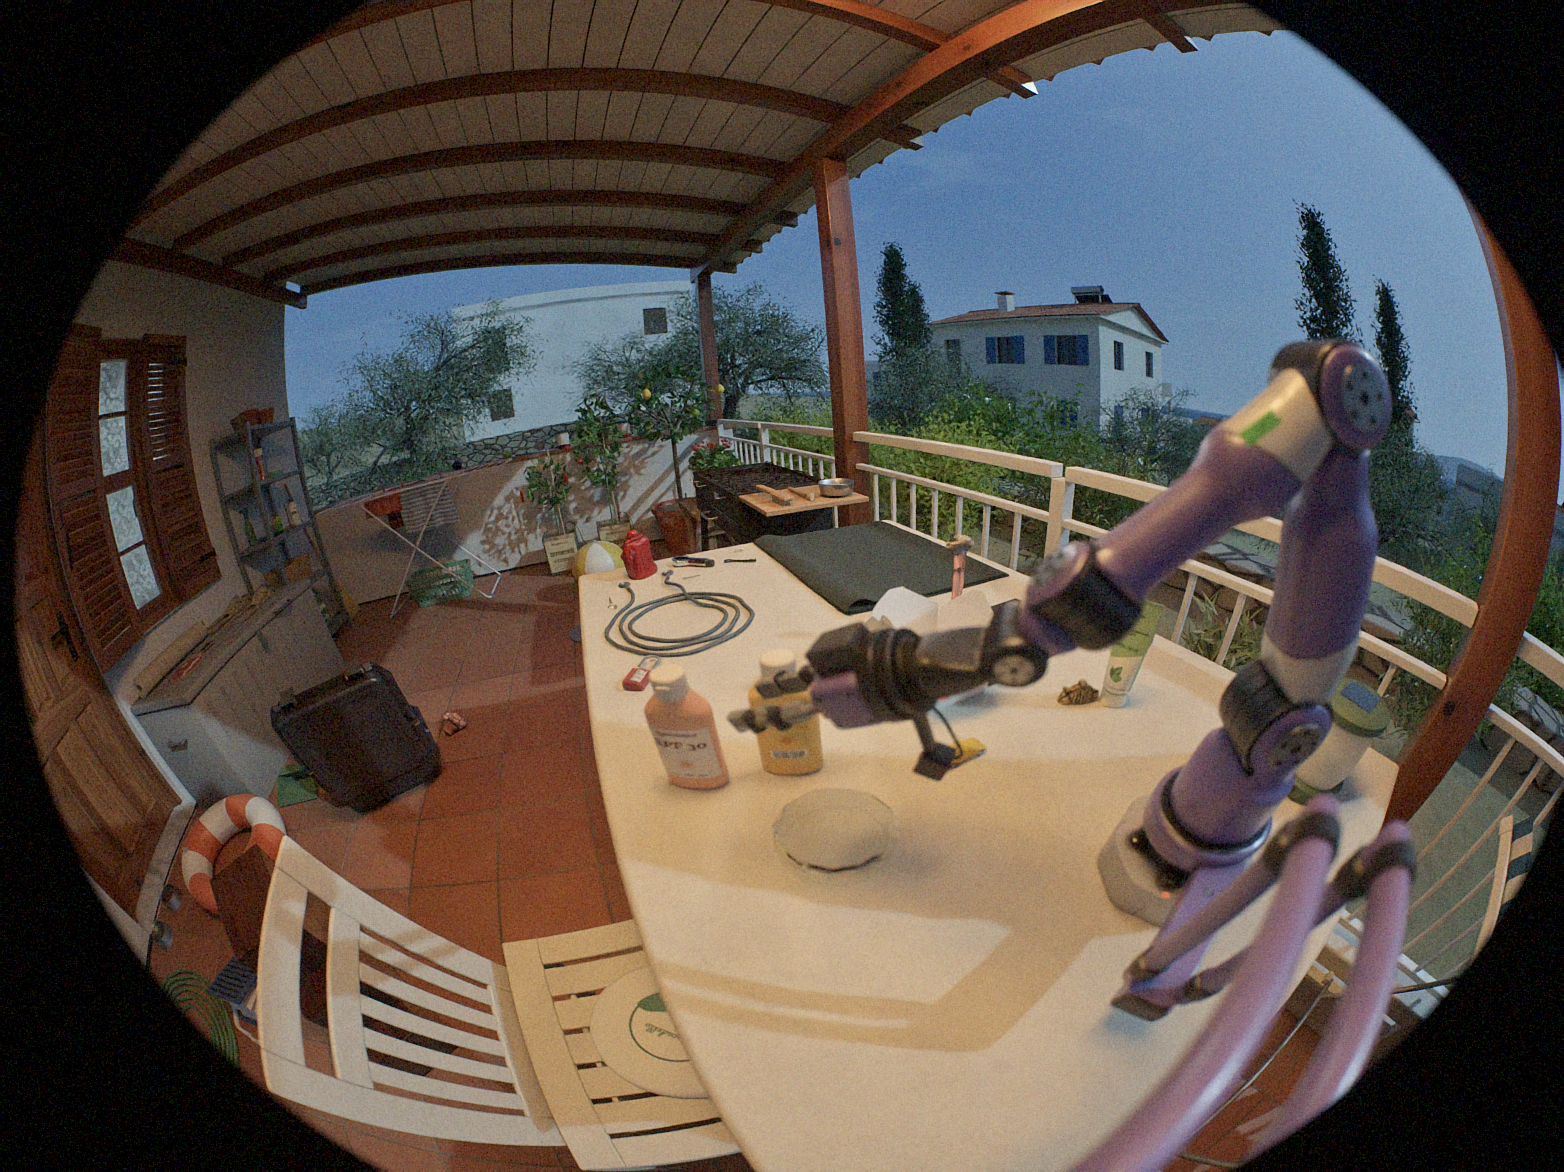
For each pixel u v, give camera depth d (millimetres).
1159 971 149
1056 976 239
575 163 1411
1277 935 52
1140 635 511
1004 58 509
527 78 620
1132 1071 128
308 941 338
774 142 1388
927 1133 123
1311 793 300
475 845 1046
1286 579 191
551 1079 256
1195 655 630
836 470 1917
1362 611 154
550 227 2164
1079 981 228
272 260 1161
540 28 383
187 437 975
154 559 819
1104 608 215
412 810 1127
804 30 589
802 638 792
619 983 418
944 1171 83
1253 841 223
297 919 177
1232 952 195
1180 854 247
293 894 196
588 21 415
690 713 436
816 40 644
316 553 2359
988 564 1049
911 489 1568
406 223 1548
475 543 3135
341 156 622
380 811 1088
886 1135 125
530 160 1283
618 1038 331
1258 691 223
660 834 423
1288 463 150
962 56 547
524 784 1316
